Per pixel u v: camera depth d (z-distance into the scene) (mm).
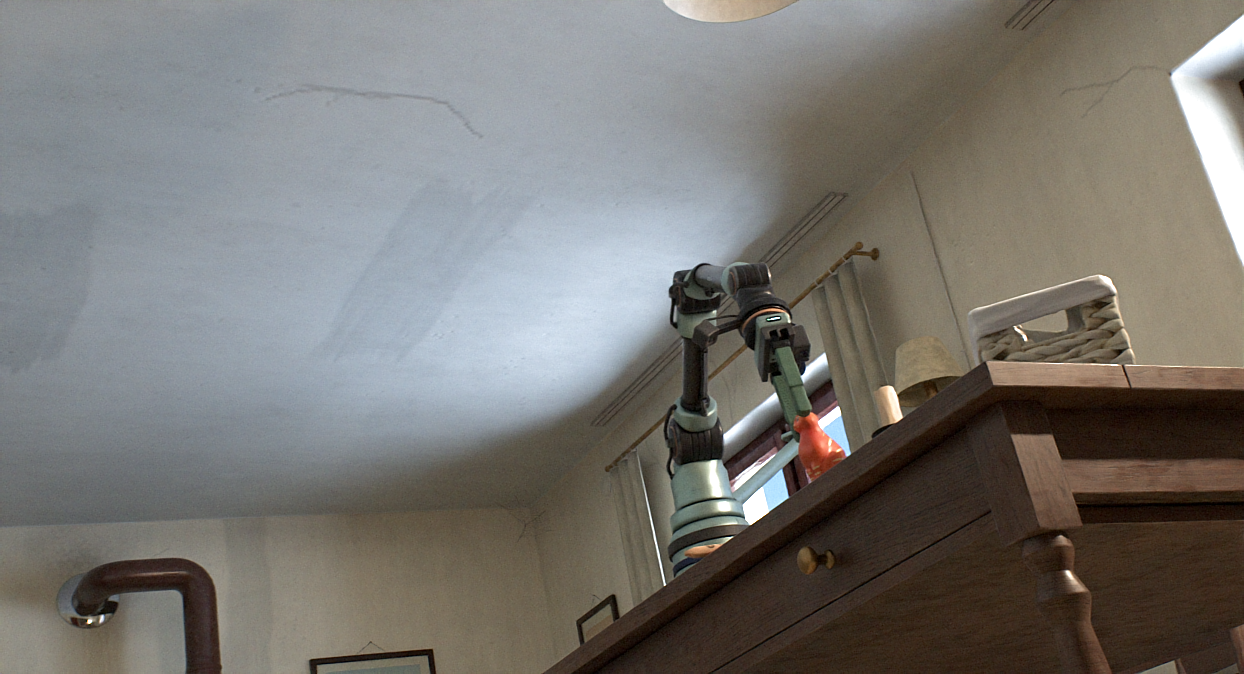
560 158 4362
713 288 2225
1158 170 3891
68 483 5787
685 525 2392
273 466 6025
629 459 6034
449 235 4644
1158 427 1626
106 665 5991
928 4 4028
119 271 4479
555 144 4290
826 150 4609
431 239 4646
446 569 6754
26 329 4686
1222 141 3845
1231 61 3882
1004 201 4362
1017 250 4310
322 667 6321
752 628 1904
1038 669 2287
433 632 6603
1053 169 4202
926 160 4662
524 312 5216
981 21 4150
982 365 1498
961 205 4518
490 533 6922
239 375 5240
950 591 1738
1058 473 1513
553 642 6812
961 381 1523
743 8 2838
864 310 4771
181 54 3640
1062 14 4192
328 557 6548
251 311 4846
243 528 6448
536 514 7008
